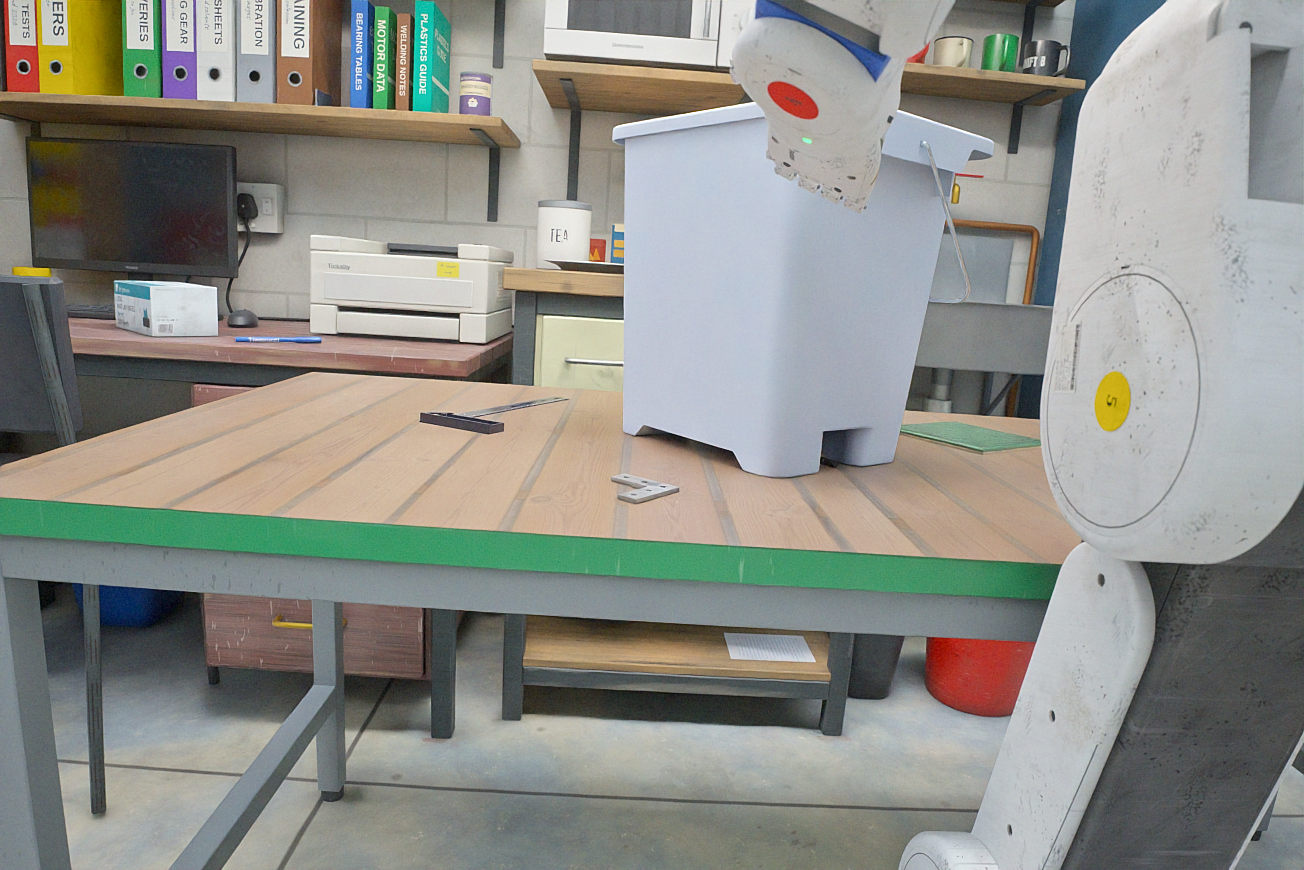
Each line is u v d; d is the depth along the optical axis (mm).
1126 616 427
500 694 1744
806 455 777
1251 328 321
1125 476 383
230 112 1695
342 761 1357
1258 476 328
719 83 1614
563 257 1670
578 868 1242
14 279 1094
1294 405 321
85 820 1250
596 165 2002
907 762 1587
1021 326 1716
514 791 1419
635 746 1585
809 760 1575
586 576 577
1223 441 325
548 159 1997
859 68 364
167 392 2093
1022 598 573
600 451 830
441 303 1639
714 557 564
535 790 1426
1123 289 393
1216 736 437
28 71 1662
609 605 581
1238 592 397
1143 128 382
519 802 1390
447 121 1691
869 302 778
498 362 1871
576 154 1991
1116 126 405
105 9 1750
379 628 1498
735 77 580
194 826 1262
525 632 1632
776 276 724
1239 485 330
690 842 1319
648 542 562
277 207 1967
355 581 576
